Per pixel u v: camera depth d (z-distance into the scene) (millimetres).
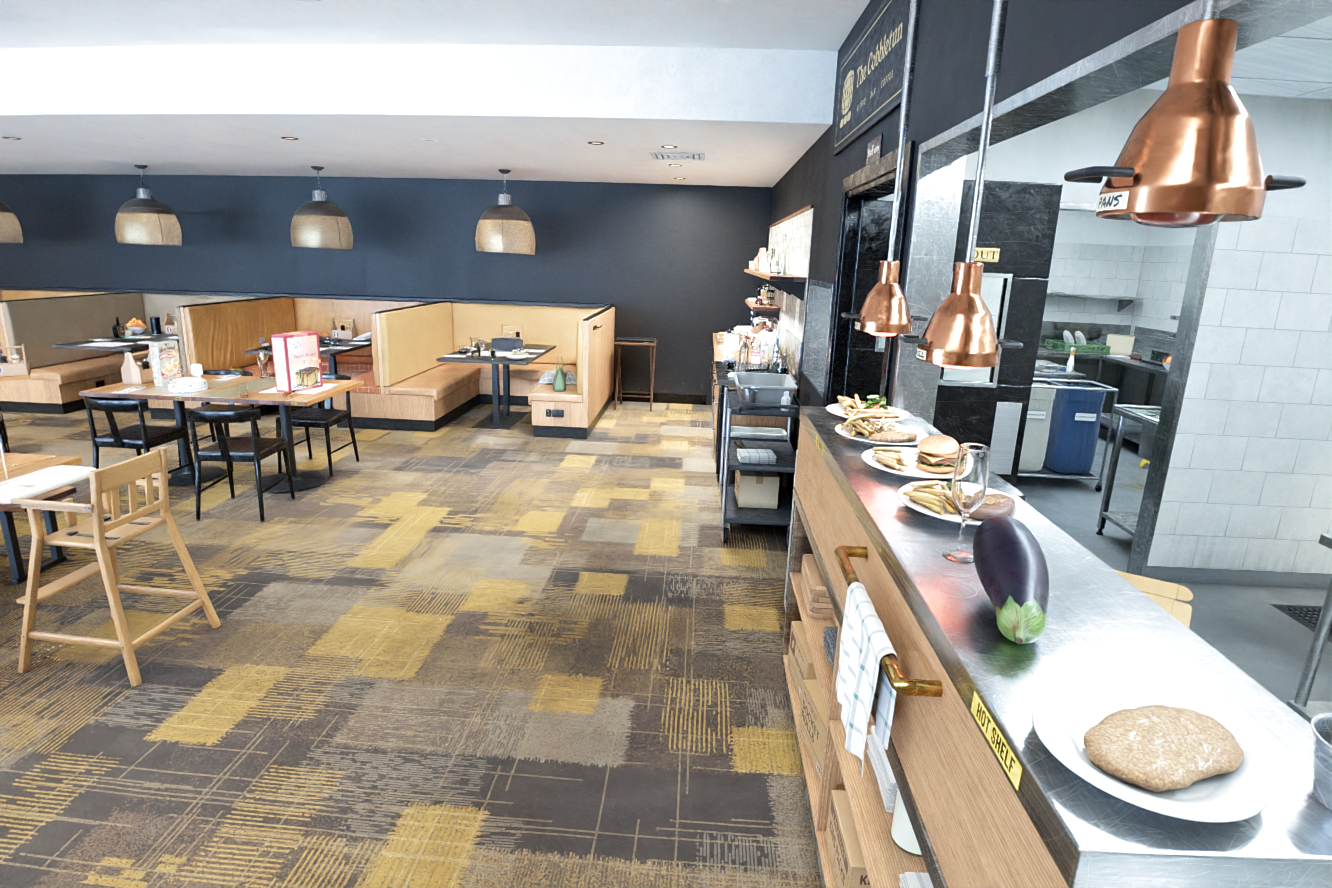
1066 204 3693
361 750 2556
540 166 6937
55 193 8681
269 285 8814
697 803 2368
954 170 2445
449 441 6762
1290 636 3565
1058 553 1360
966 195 2655
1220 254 3708
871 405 2546
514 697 2906
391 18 3837
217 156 6690
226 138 5543
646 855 2150
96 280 8931
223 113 4485
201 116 4595
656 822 2281
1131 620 1103
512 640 3335
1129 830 681
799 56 4209
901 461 1866
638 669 3137
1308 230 3649
